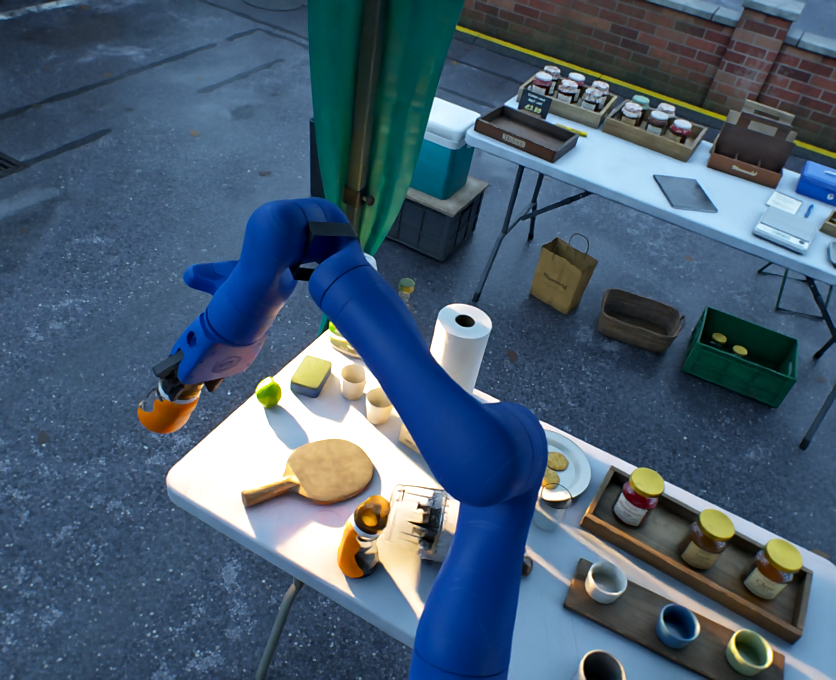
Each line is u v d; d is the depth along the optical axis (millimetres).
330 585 1228
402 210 3284
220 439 1422
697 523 1367
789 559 1283
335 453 1430
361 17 1494
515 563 676
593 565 1279
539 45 5746
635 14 5297
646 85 5525
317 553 1267
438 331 1457
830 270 2353
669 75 5410
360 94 1574
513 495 633
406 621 1199
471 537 688
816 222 2608
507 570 671
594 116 2904
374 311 687
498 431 613
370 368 689
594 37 5517
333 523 1319
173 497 1328
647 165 2743
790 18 4792
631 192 2546
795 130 5207
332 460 1414
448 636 643
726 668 1214
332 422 1504
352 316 693
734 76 5156
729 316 3096
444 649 640
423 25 1478
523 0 5619
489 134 2695
